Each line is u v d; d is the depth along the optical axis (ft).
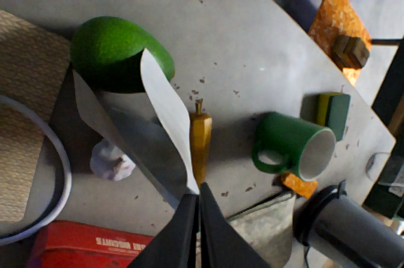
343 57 4.286
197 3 0.813
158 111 0.442
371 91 7.020
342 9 4.165
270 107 1.151
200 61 0.903
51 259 0.662
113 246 0.872
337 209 1.539
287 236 1.493
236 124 1.089
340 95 1.236
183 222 0.219
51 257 0.669
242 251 0.179
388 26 6.327
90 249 0.787
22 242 0.809
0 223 0.748
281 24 1.011
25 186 0.743
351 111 1.528
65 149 0.781
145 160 0.655
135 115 0.861
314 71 1.213
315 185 1.530
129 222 1.009
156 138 0.816
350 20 4.379
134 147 0.736
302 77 1.185
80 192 0.859
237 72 0.995
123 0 0.700
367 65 6.425
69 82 0.716
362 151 1.827
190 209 0.243
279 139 1.002
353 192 2.032
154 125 0.856
